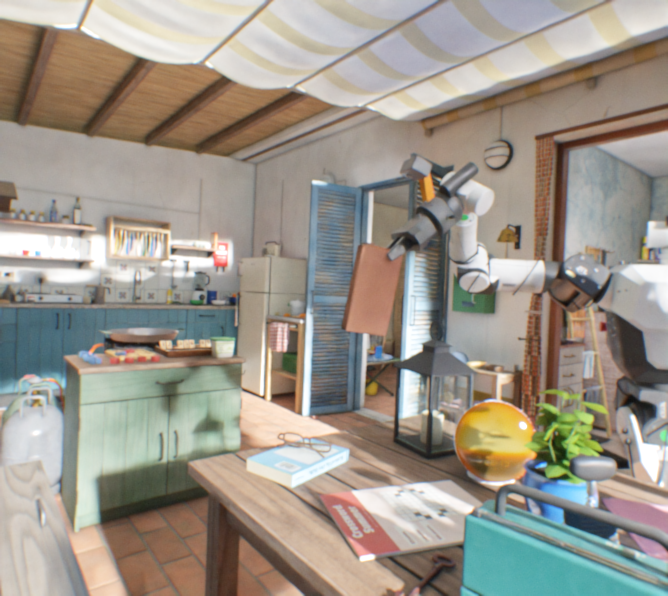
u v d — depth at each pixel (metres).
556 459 0.746
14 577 1.035
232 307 5.037
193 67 3.294
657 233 1.147
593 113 2.675
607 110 2.616
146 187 5.015
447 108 3.212
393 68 2.435
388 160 3.996
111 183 4.791
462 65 2.544
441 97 2.950
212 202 5.501
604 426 3.937
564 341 3.315
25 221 4.148
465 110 3.234
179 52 2.233
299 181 5.072
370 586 0.609
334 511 0.801
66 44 2.952
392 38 2.215
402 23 2.093
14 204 4.273
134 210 4.945
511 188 3.076
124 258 4.874
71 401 2.165
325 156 4.710
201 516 2.225
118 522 2.128
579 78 2.644
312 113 4.276
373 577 0.628
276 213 5.436
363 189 4.295
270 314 4.644
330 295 4.147
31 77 3.295
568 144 2.872
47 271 4.459
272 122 4.525
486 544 0.522
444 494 0.887
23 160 4.304
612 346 1.265
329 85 2.712
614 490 0.951
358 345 4.323
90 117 4.328
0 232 4.215
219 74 3.415
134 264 4.959
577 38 2.191
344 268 4.202
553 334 2.919
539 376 2.840
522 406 2.854
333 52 2.270
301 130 4.550
